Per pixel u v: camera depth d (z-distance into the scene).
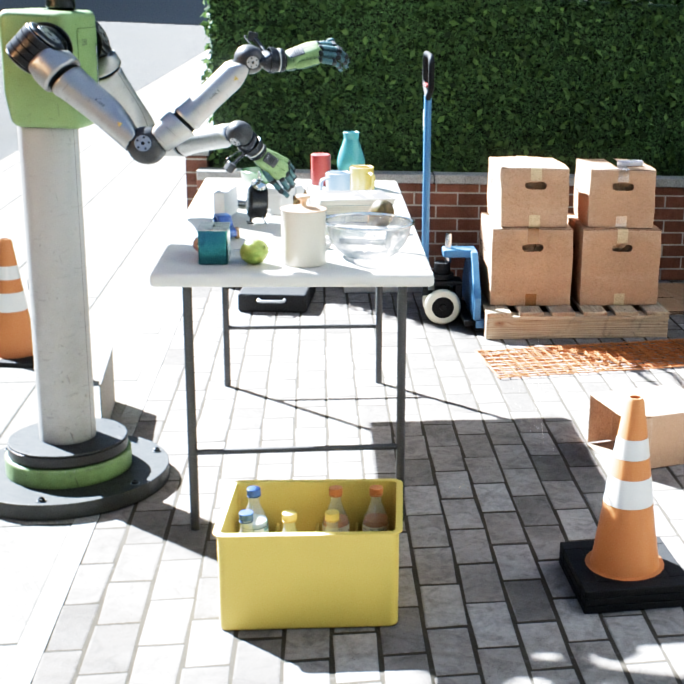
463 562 3.063
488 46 5.910
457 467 3.671
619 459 2.870
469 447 3.837
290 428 3.924
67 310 3.237
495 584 2.957
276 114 5.788
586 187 5.139
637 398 2.882
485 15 5.867
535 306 5.140
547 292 5.143
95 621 2.699
